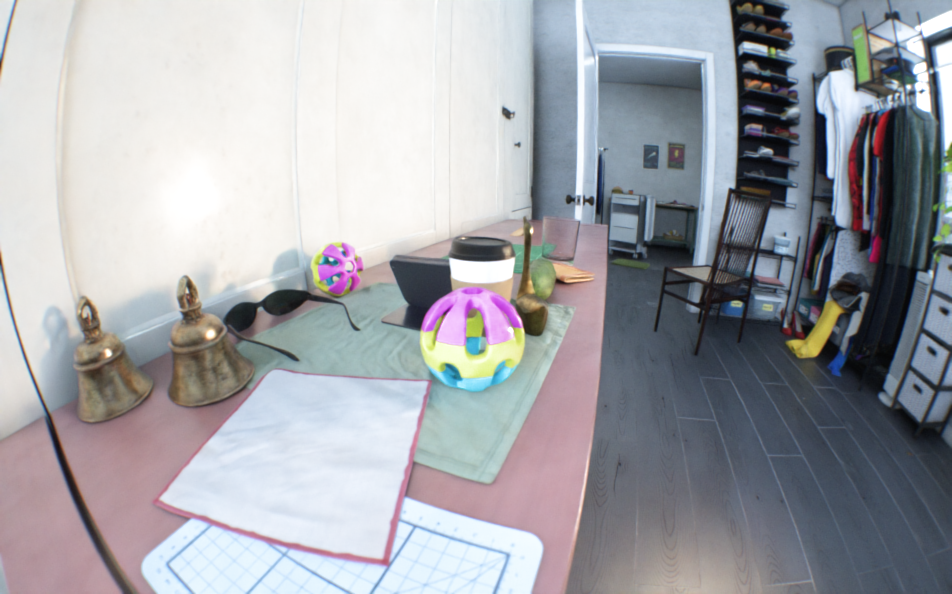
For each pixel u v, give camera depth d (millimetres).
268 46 383
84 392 177
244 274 435
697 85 4742
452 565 137
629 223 4582
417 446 223
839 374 1529
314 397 267
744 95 1977
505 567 137
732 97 2077
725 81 2056
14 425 116
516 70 1563
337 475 187
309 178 524
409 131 799
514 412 262
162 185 293
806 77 1769
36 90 107
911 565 353
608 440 1288
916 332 990
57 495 96
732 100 2085
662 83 5031
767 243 2301
